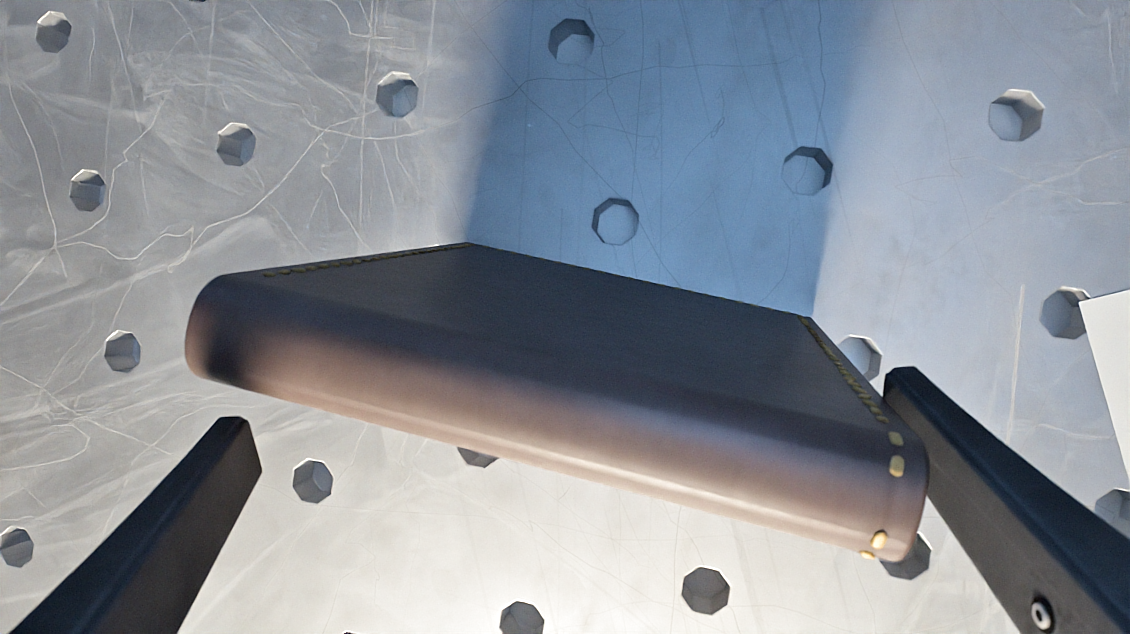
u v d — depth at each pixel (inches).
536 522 8.18
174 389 8.89
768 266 7.77
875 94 7.59
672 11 7.92
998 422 7.41
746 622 7.82
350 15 8.51
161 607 3.39
